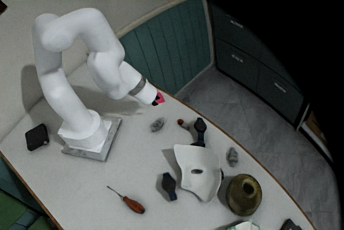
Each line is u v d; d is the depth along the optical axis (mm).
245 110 1406
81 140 772
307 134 1073
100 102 867
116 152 800
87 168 834
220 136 653
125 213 750
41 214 1440
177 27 1002
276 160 1259
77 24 387
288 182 1197
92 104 881
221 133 653
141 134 773
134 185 753
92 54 488
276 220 537
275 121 1272
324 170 1013
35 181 916
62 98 598
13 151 1001
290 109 1055
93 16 373
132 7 787
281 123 1243
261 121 1335
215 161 582
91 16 372
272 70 928
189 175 654
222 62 1367
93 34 419
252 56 996
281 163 1236
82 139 765
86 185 823
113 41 451
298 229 482
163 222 695
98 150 815
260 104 1342
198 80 1555
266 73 1013
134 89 602
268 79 1046
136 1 758
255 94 1362
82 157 851
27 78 893
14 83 878
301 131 1129
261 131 1332
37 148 947
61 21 385
